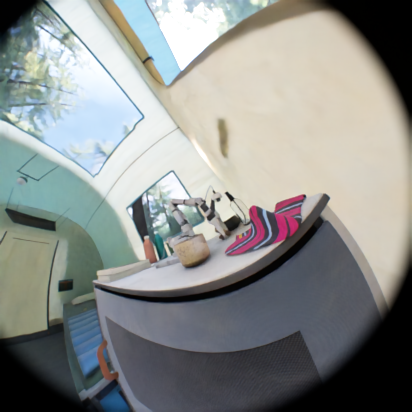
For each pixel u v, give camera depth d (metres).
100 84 0.236
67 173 0.533
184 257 0.121
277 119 0.078
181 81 0.189
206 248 0.132
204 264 0.106
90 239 1.107
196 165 0.697
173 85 0.236
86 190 0.761
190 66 0.113
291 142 0.079
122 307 0.067
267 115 0.089
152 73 0.262
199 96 0.198
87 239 1.054
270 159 0.151
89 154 0.553
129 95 0.396
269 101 0.068
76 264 0.624
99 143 0.538
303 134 0.052
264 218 0.070
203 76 0.124
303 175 0.083
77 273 0.553
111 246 0.927
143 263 0.260
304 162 0.071
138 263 0.241
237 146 0.242
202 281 0.062
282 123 0.074
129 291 0.082
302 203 0.053
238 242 0.110
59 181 0.504
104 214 0.917
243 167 0.281
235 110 0.144
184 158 0.705
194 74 0.134
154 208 0.752
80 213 0.877
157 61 0.259
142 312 0.056
